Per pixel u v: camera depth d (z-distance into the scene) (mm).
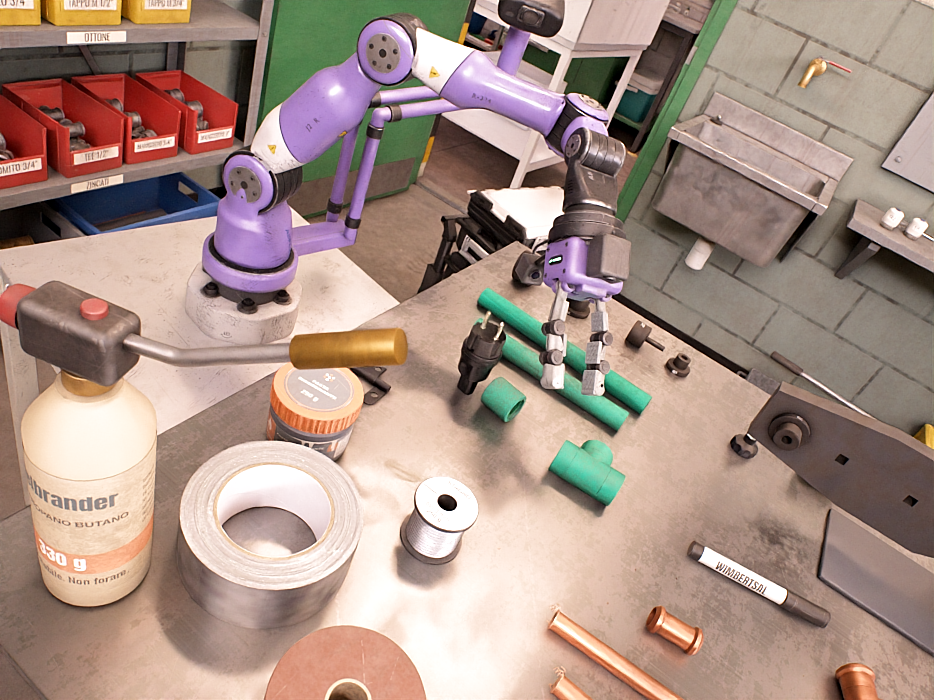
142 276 888
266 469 478
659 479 678
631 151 4725
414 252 2625
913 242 1894
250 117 1796
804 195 1819
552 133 632
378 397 639
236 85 2157
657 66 4936
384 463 579
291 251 865
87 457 327
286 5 1885
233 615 421
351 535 452
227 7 1699
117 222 1894
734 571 590
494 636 482
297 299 881
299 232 931
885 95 1965
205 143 1743
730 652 535
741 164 1877
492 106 638
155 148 1623
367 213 2755
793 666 543
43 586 408
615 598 542
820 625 577
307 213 2528
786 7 2017
